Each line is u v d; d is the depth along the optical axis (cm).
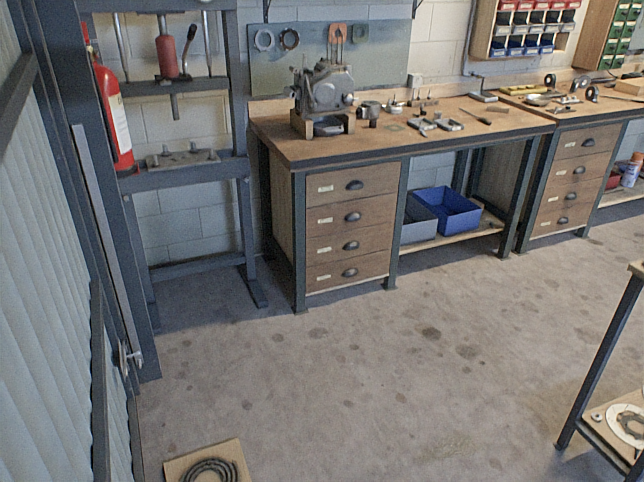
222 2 188.8
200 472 169.5
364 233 238.7
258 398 200.4
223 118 242.4
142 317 188.9
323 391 204.2
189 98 230.8
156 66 217.9
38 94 127.5
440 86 283.3
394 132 230.5
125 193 208.7
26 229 88.6
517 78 303.8
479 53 272.3
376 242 245.1
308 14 233.6
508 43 281.1
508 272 283.3
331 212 223.8
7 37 110.6
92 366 127.5
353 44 247.4
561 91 298.0
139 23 206.8
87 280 158.1
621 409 176.6
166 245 265.2
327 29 238.1
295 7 229.5
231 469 169.6
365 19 246.4
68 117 143.1
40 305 87.0
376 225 239.3
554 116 251.5
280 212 256.9
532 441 185.1
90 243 157.3
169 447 180.0
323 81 206.6
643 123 381.2
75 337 114.5
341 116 228.8
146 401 198.0
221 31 221.6
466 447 182.3
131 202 215.4
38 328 85.1
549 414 196.2
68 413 93.9
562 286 272.3
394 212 239.7
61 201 134.5
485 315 249.2
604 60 300.8
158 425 188.2
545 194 280.6
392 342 230.6
